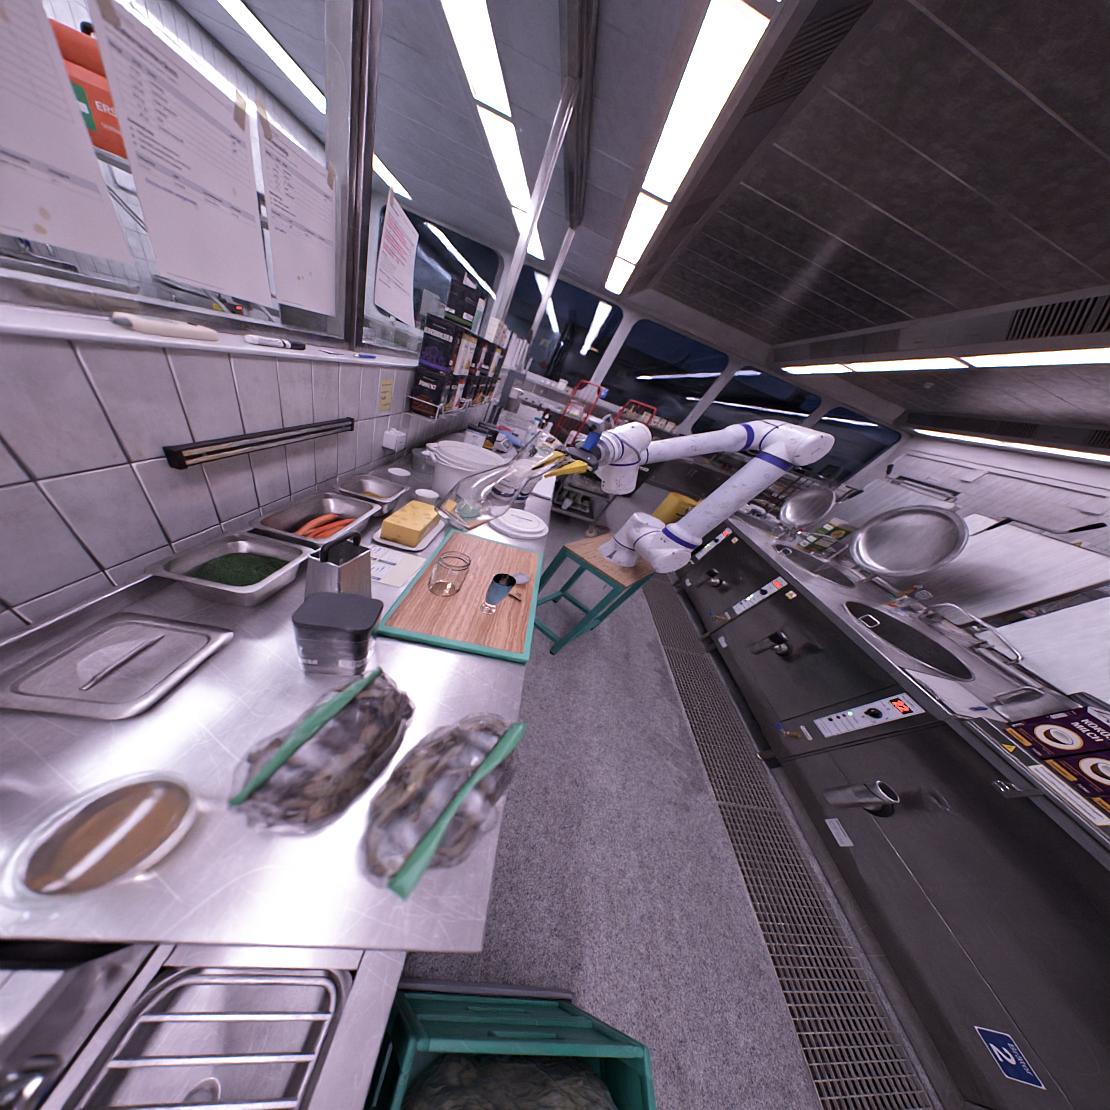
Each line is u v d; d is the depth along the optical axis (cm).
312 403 75.7
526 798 113.3
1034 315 226.9
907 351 319.2
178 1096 44.6
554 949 85.7
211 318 55.5
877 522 221.2
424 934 34.4
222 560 60.2
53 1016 28.5
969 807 96.2
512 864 97.3
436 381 114.6
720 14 117.5
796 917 119.0
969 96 134.0
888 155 168.8
